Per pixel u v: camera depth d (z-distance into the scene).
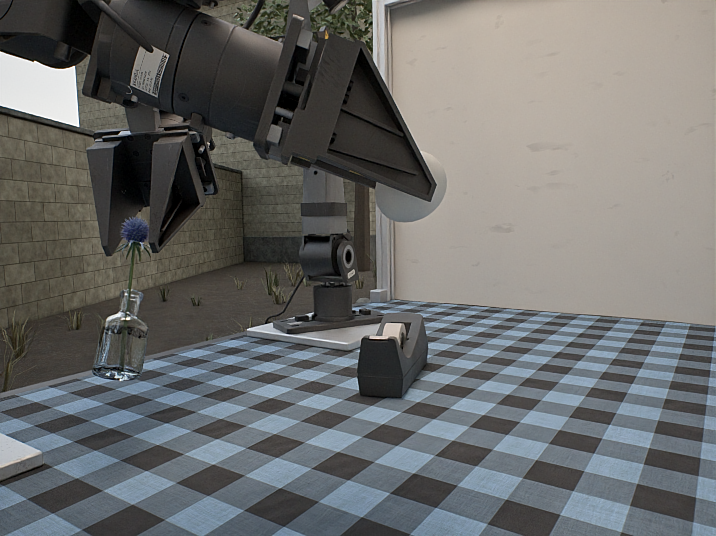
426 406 0.543
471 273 1.142
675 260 0.927
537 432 0.473
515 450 0.438
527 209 1.061
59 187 5.597
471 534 0.324
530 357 0.720
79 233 5.927
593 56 0.974
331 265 0.843
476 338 0.836
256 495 0.375
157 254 7.753
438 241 1.175
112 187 0.465
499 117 1.073
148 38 0.297
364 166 0.323
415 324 0.674
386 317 0.696
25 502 0.372
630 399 0.552
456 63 1.115
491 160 1.089
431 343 0.809
